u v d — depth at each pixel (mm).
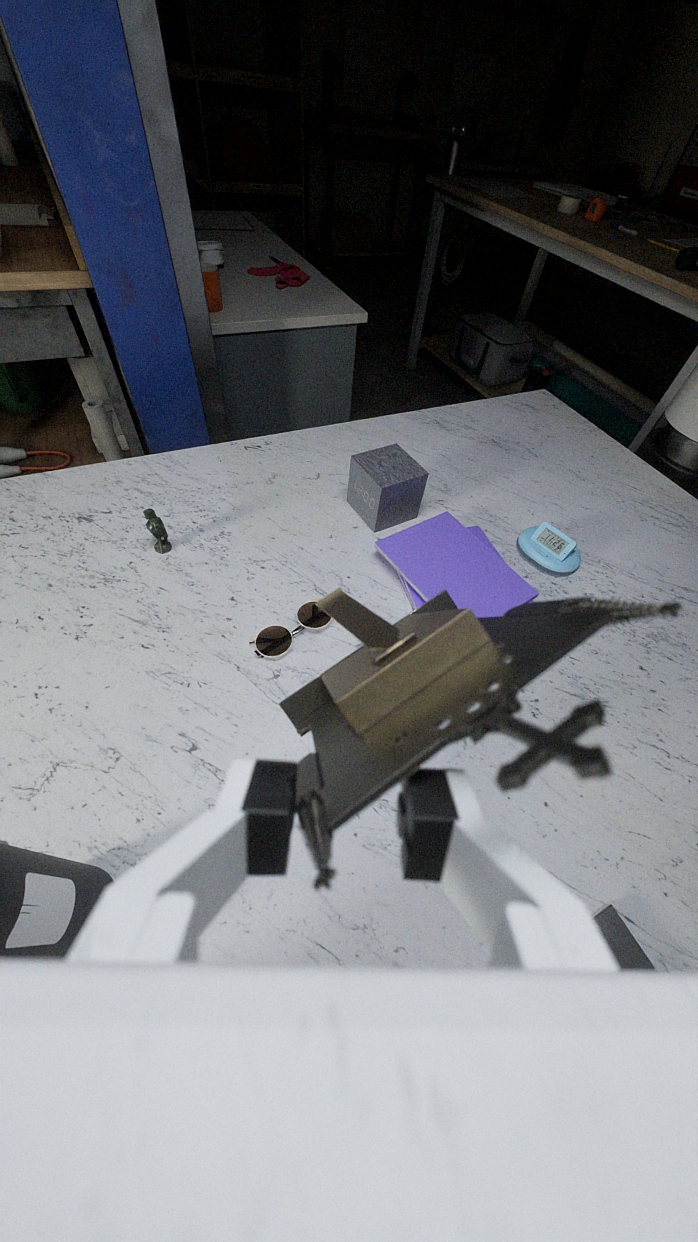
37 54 627
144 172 760
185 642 597
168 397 1057
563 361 2458
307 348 1303
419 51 3291
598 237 1633
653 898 467
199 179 2832
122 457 1488
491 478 917
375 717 123
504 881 73
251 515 768
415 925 430
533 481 926
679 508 923
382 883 449
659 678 646
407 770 87
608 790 534
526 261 4657
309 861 454
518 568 758
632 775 549
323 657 606
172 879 66
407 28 3172
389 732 109
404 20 3135
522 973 52
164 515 744
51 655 564
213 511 763
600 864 482
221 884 78
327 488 837
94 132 702
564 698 607
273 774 90
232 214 1803
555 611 118
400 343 3040
